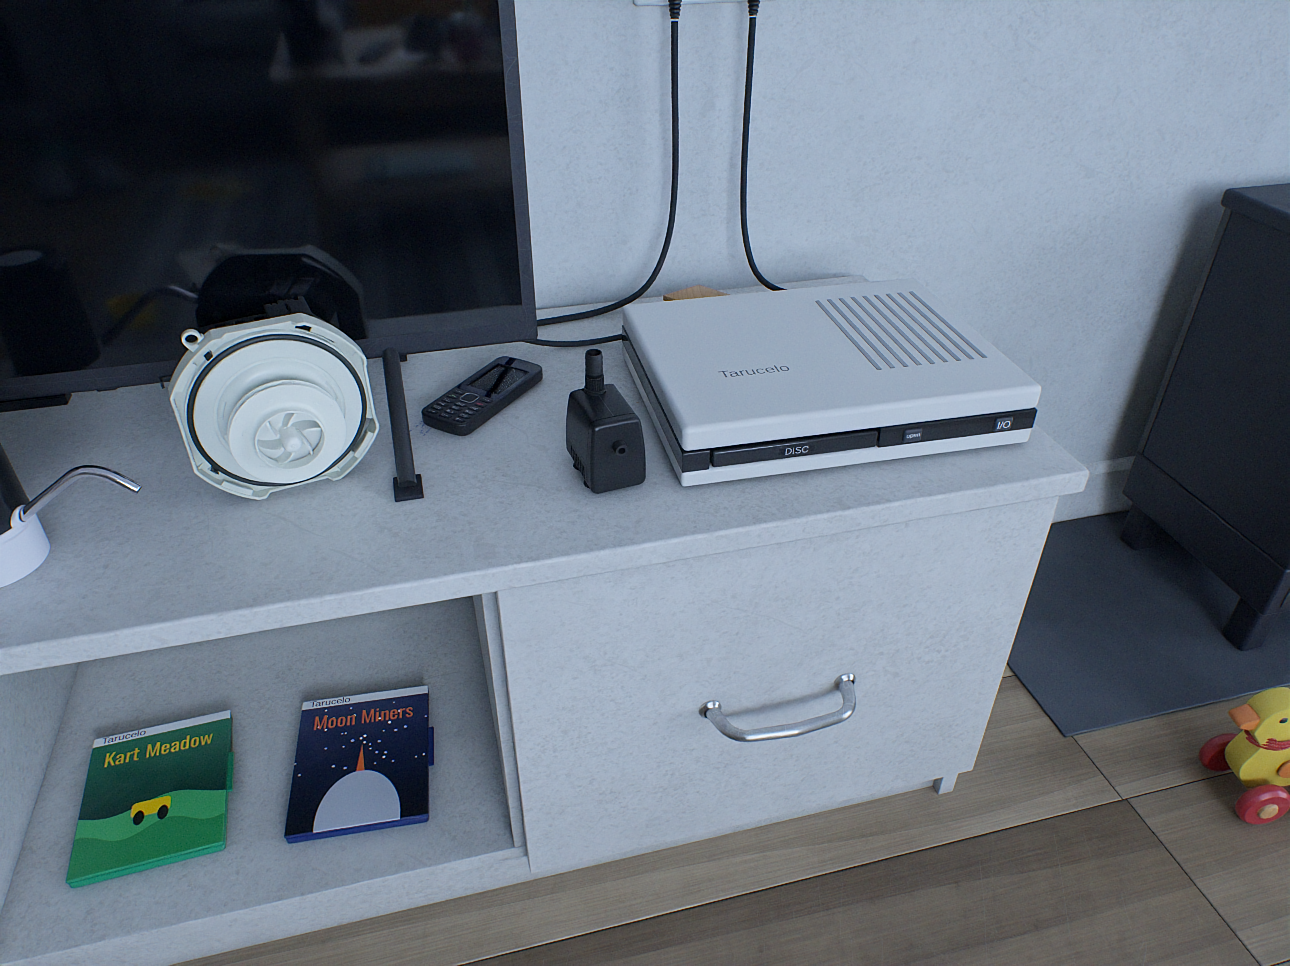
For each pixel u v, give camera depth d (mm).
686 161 982
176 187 665
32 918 832
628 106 935
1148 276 1227
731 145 985
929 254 1122
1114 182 1132
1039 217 1132
